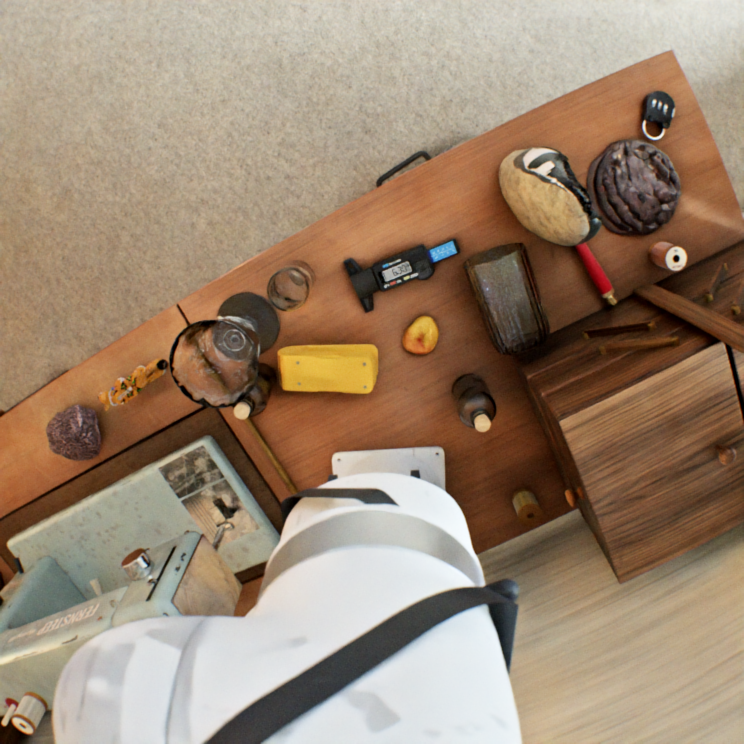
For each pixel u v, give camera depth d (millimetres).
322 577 159
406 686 118
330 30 1218
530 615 621
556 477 698
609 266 617
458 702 115
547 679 528
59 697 125
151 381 659
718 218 592
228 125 1294
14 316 1457
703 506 488
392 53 1230
